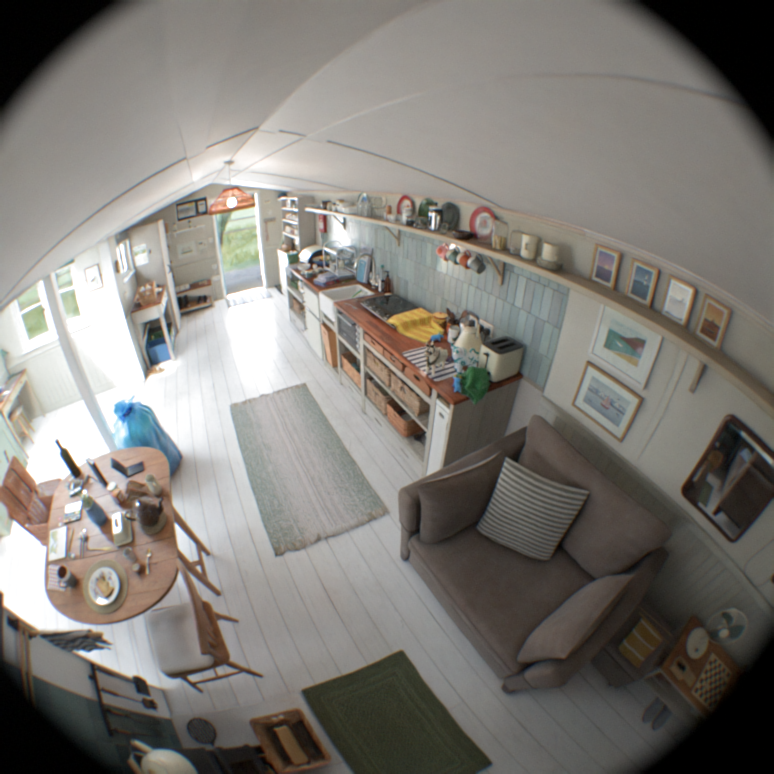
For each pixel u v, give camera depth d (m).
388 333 2.531
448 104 0.529
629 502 1.203
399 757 0.891
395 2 0.190
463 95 0.461
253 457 2.698
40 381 2.826
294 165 2.017
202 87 0.301
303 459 2.699
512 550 1.534
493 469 1.638
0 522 1.379
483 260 2.083
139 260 3.867
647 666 0.827
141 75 0.170
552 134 0.503
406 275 2.957
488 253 1.758
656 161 0.354
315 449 2.798
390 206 2.586
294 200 5.087
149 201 1.840
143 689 0.829
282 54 0.309
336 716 1.114
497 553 1.526
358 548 2.052
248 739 0.894
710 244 0.512
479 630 1.211
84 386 1.845
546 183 0.896
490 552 1.532
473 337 2.127
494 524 1.552
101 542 1.136
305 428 3.011
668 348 1.129
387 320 2.620
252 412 3.188
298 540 2.079
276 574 1.861
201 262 5.417
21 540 1.502
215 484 2.441
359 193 3.213
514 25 0.187
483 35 0.241
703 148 0.205
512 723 0.994
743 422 0.784
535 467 1.637
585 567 1.330
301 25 0.218
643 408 1.327
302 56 0.347
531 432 1.709
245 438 2.883
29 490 1.287
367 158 1.400
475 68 0.349
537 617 1.205
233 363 3.972
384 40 0.307
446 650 1.454
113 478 1.484
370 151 1.231
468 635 1.374
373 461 2.702
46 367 2.822
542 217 1.521
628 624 1.092
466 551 1.546
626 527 1.171
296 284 4.463
